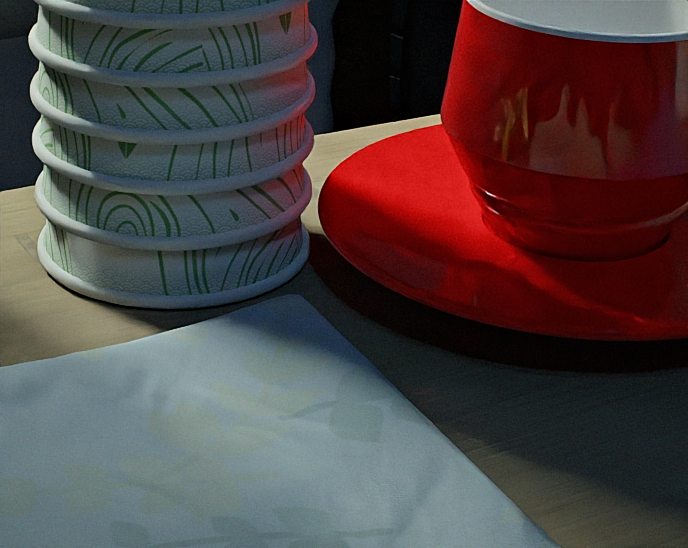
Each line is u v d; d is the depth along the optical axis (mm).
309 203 501
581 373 408
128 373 391
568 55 401
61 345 413
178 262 429
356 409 373
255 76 411
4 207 491
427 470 350
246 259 436
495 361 413
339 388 381
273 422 373
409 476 349
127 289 432
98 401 380
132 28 401
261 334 402
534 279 422
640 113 404
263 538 332
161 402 381
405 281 411
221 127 413
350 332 425
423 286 410
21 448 360
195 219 423
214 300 433
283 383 386
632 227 427
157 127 410
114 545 328
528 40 405
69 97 417
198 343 401
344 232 438
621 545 340
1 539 328
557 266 431
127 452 360
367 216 452
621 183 410
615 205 417
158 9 397
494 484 346
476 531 330
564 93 404
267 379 388
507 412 390
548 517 349
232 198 426
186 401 381
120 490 346
